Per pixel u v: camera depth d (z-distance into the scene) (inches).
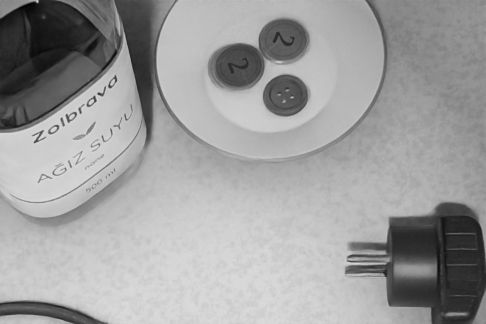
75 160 22.20
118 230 24.34
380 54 23.98
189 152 24.73
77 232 24.40
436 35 25.07
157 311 23.76
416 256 22.18
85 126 21.50
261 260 23.90
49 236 24.43
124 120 22.40
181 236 24.19
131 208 24.46
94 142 22.15
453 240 22.22
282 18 25.02
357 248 23.81
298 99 24.44
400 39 25.11
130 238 24.27
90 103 21.03
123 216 24.42
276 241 23.99
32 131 20.62
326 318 23.43
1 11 22.99
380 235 23.85
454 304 21.87
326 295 23.57
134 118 22.79
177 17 24.69
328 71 24.67
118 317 23.79
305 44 24.80
